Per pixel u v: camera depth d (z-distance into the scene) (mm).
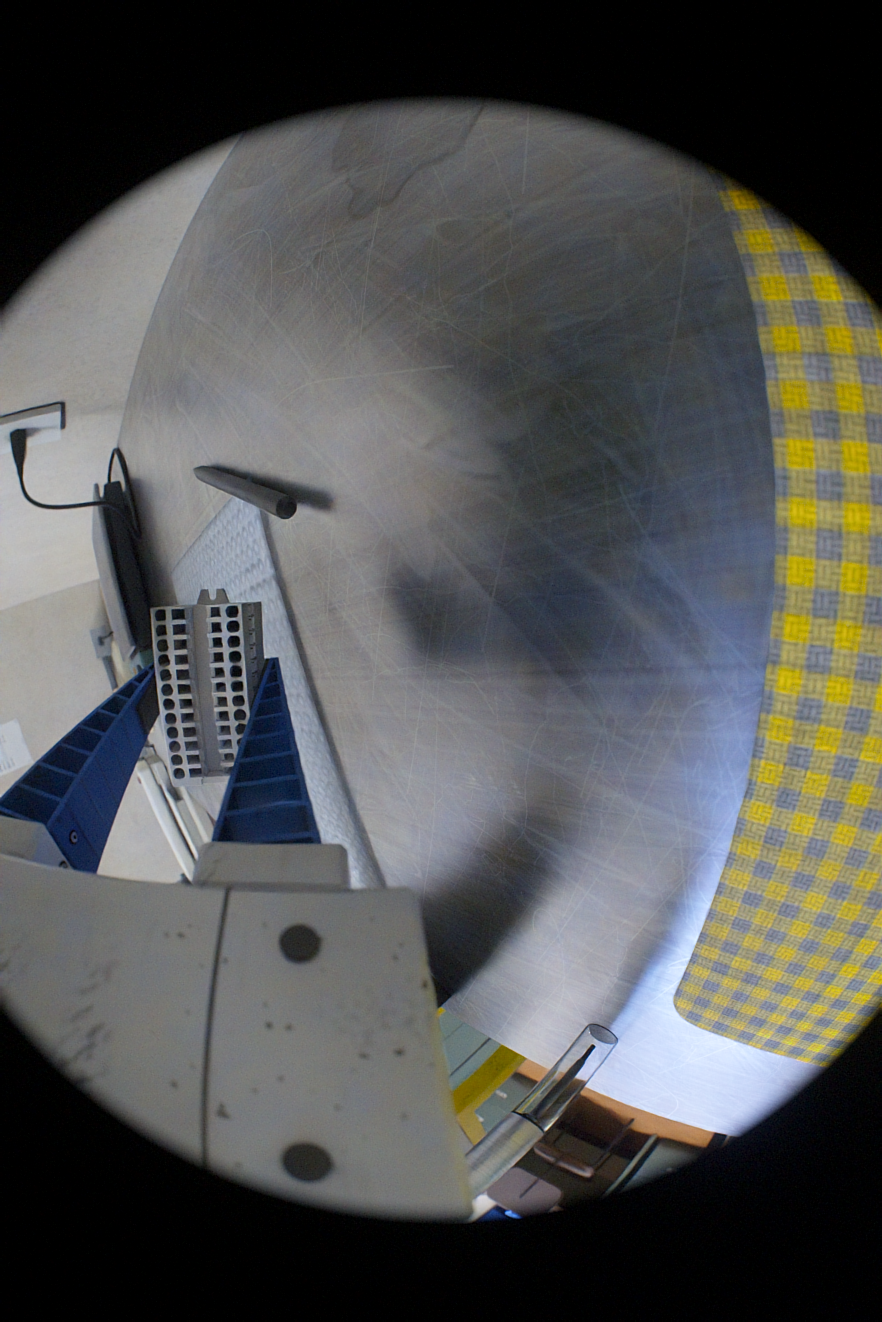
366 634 179
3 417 304
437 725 165
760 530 73
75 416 397
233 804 102
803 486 63
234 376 198
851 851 70
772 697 79
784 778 80
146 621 515
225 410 215
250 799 107
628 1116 1630
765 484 70
